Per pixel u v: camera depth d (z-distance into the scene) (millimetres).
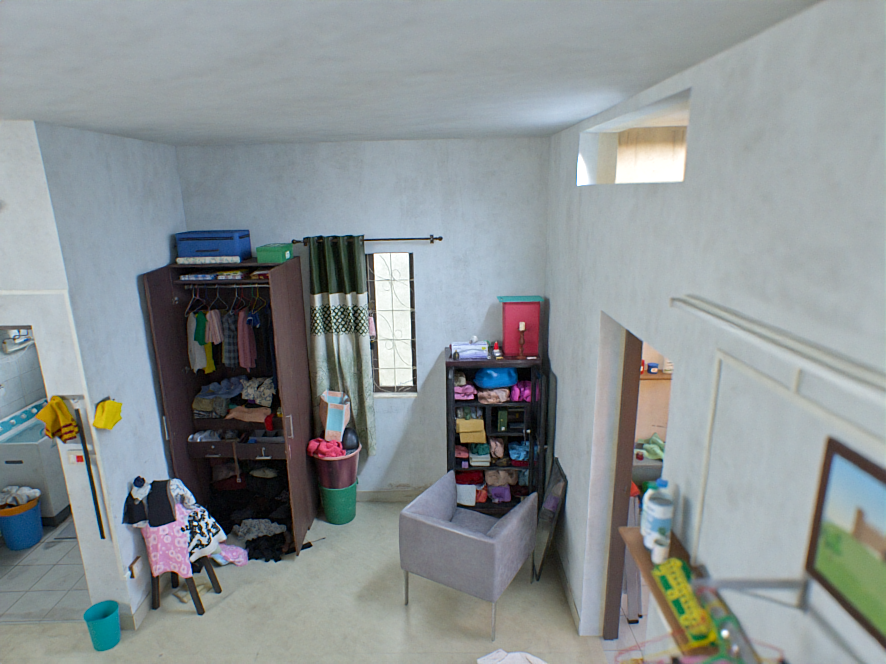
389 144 4447
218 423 4663
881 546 1121
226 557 4432
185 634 3750
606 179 3539
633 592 3681
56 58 1642
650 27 1432
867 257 1155
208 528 3939
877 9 1139
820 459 1303
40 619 3928
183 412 4438
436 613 3885
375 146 4453
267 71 1837
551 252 4420
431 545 3668
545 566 4343
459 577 3611
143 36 1419
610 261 2884
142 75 1869
